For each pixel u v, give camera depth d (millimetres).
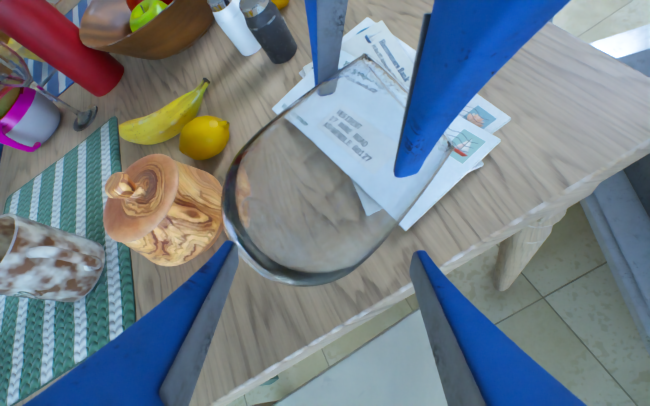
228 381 277
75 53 519
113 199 310
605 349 748
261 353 275
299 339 267
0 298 458
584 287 808
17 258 313
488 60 81
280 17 378
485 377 70
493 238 243
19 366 386
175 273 349
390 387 488
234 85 441
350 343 975
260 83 420
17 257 313
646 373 707
